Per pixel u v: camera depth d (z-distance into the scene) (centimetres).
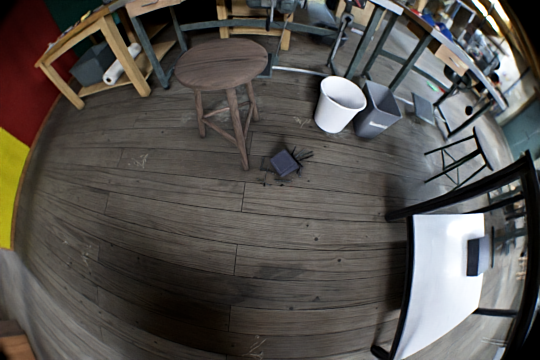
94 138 100.1
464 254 54.3
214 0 204.9
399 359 38.3
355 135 103.1
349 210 87.5
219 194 88.8
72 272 66.7
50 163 92.8
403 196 90.6
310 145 99.1
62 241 72.7
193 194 88.4
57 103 123.4
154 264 75.8
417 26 44.4
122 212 83.5
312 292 74.1
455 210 87.6
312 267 78.2
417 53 54.3
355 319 68.0
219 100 108.9
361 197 89.9
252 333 66.7
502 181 17.3
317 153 97.6
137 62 110.6
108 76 91.9
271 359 61.1
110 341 54.4
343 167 95.3
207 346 62.7
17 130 60.7
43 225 73.6
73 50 107.8
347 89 89.2
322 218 86.0
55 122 110.4
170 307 68.9
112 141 98.8
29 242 64.8
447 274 51.8
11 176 60.4
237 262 78.5
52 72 57.5
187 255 78.5
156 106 108.0
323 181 92.3
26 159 86.8
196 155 95.5
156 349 58.5
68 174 89.8
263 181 91.5
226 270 77.1
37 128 95.7
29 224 70.7
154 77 119.9
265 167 94.0
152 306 68.0
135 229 81.0
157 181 90.1
